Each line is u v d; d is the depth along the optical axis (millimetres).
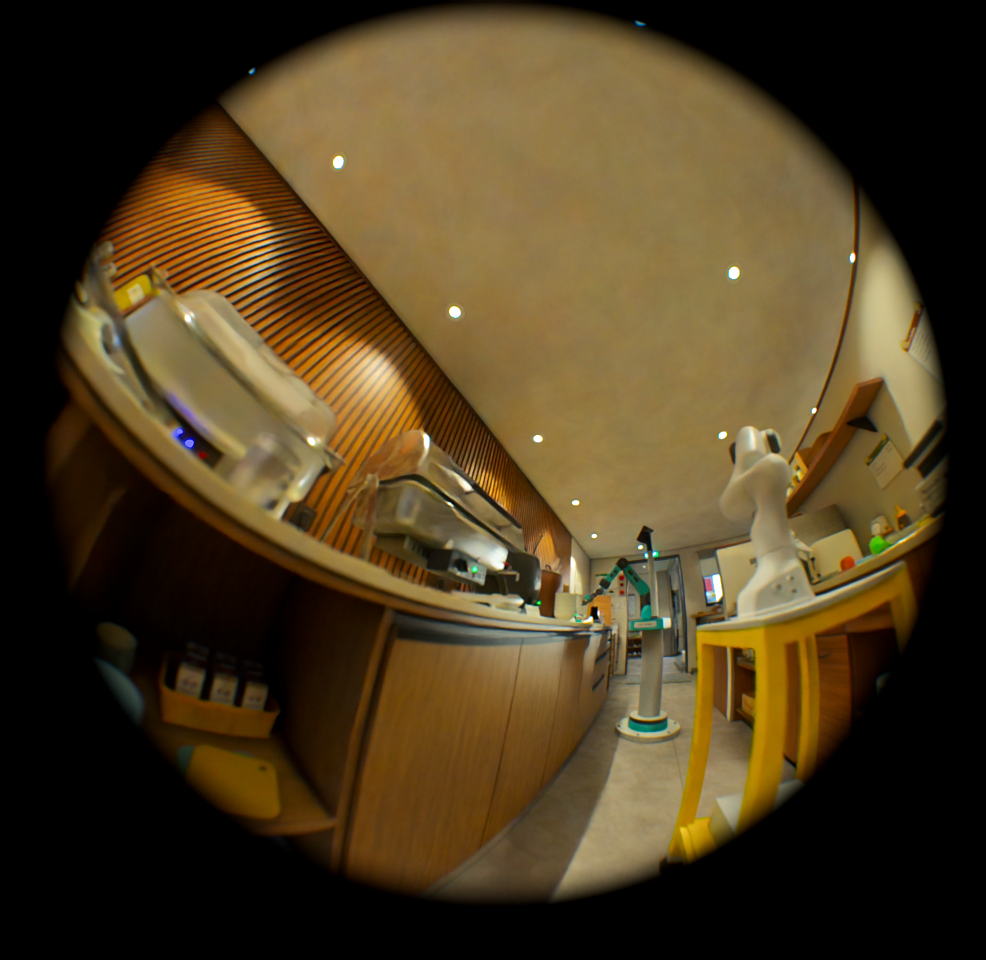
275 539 178
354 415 933
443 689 309
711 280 743
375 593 270
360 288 1025
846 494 454
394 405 1144
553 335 1232
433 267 1014
